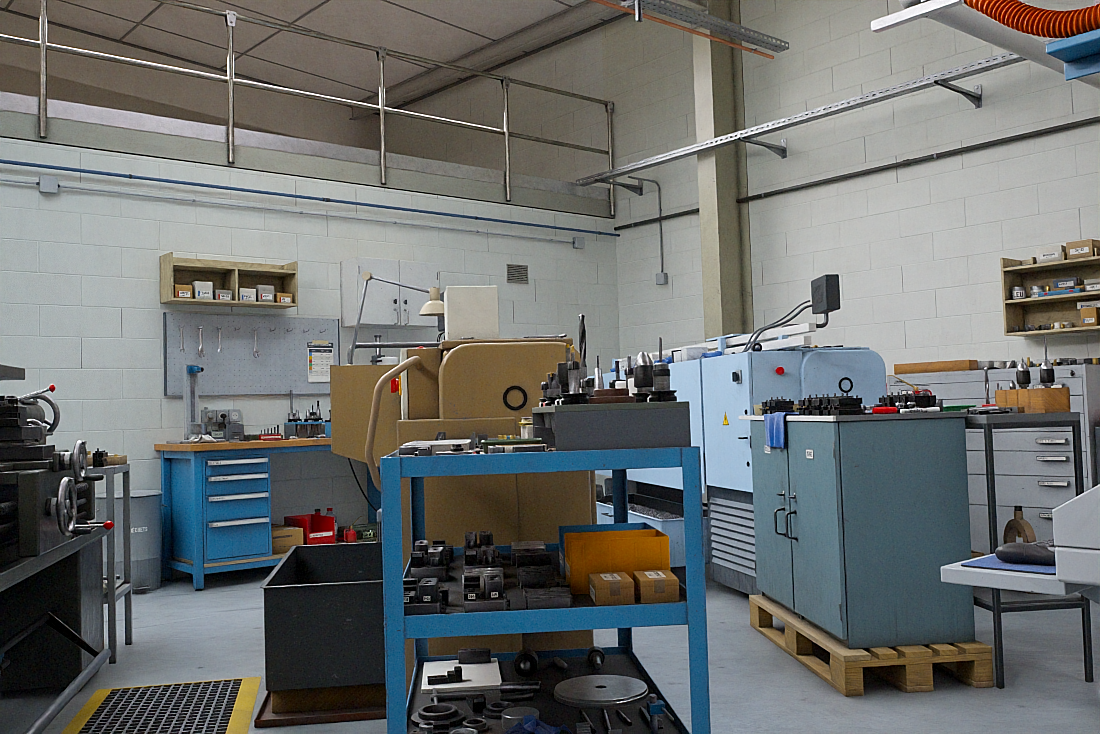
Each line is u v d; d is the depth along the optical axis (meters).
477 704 2.520
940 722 3.182
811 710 3.359
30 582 3.816
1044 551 1.801
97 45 10.671
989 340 6.682
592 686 2.656
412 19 9.842
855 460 3.630
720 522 5.537
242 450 6.358
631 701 2.548
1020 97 6.529
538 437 2.636
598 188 9.370
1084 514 1.629
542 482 3.236
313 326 7.391
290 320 7.276
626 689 2.617
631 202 9.321
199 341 6.837
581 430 2.086
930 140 7.020
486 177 8.536
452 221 8.283
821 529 3.786
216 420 6.860
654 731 2.230
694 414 5.697
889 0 7.271
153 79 11.038
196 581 6.116
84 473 3.436
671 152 8.208
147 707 3.582
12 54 10.125
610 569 2.344
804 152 7.839
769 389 5.018
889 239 7.265
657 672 3.915
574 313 9.086
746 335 5.656
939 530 3.643
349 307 7.471
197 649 4.548
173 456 6.442
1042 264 6.150
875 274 7.350
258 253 7.180
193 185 6.852
